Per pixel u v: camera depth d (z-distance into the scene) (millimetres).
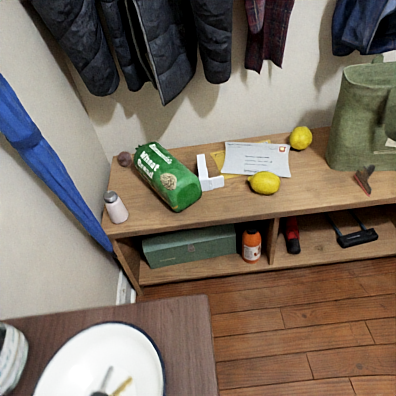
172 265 1266
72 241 854
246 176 1046
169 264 1258
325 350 1081
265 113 1170
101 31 813
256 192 992
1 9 682
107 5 738
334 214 1353
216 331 1161
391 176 977
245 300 1228
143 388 344
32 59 771
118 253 1049
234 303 1225
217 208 964
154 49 780
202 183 986
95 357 369
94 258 994
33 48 784
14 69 686
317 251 1240
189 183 904
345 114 874
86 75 870
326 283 1241
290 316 1170
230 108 1142
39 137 576
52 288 721
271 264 1214
